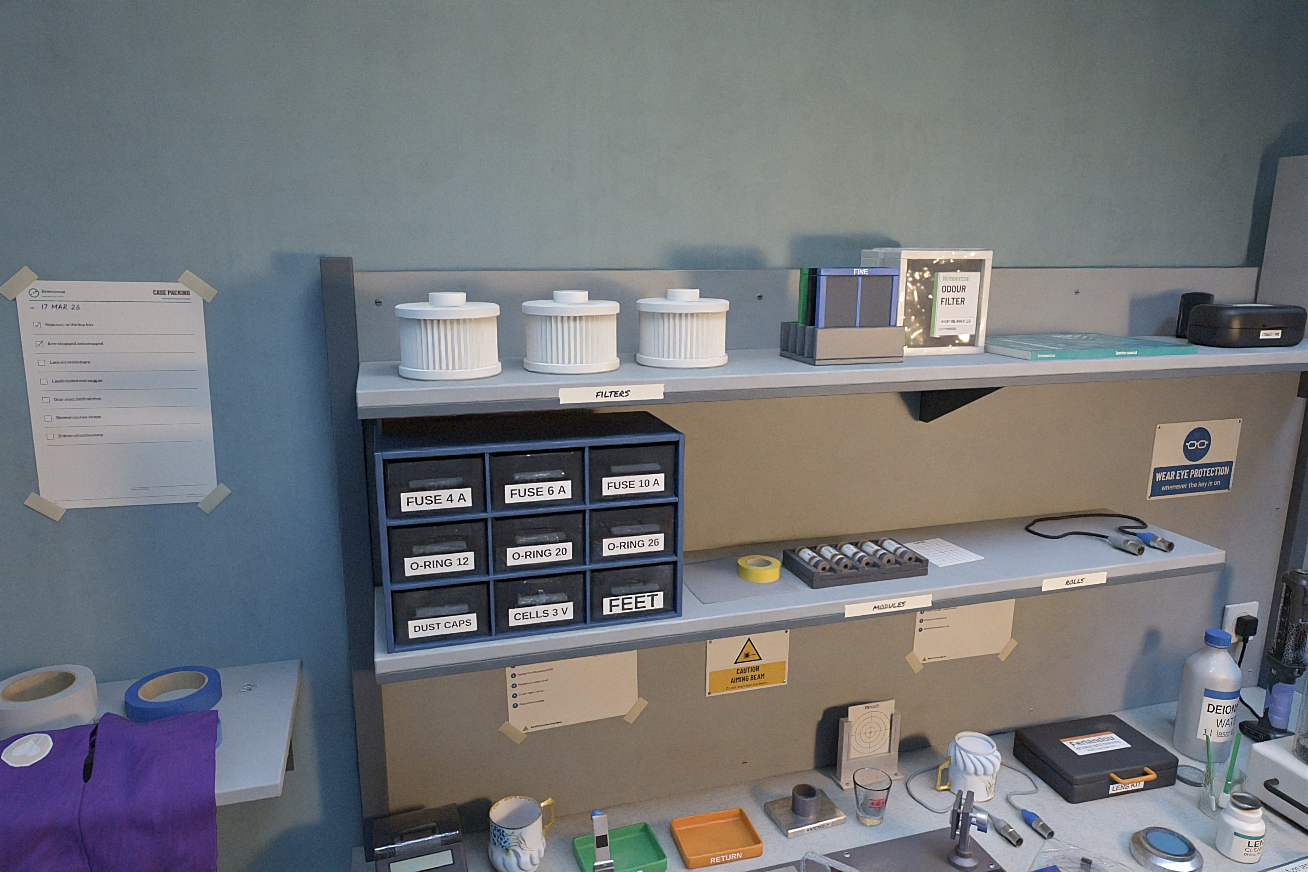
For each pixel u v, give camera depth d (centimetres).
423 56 115.5
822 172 135.6
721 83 128.0
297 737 130.0
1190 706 157.6
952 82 138.9
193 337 114.4
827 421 141.0
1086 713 172.0
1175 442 163.6
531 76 120.1
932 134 139.8
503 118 120.1
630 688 140.5
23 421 110.8
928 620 155.4
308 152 113.9
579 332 106.1
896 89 136.3
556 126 122.4
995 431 151.2
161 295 112.3
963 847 128.8
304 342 118.7
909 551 128.5
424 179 118.8
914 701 158.5
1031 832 138.6
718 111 128.8
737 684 146.2
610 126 124.6
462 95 118.0
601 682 138.7
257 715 112.0
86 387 112.0
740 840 135.9
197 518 119.4
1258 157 160.1
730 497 138.7
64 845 92.5
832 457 142.6
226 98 109.9
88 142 106.6
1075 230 151.7
